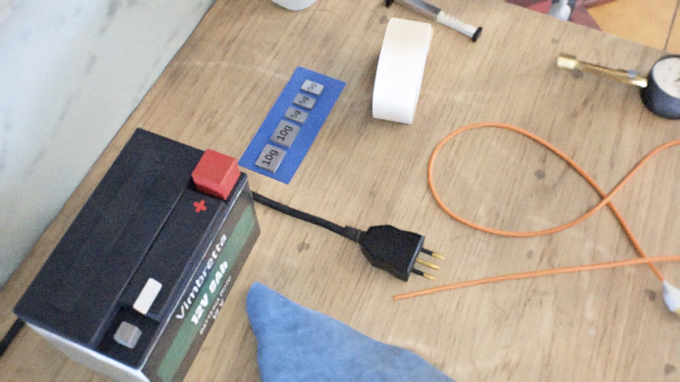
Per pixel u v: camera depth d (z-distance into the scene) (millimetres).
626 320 518
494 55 651
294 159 595
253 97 630
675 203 568
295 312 513
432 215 566
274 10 685
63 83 524
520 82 634
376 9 683
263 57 654
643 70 639
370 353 500
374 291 534
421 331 517
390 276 540
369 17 678
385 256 526
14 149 500
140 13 585
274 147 597
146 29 602
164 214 452
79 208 575
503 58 649
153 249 439
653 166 586
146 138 482
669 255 545
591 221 561
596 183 575
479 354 507
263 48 660
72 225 449
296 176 587
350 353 500
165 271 431
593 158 591
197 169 455
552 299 528
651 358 504
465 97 626
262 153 594
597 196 572
